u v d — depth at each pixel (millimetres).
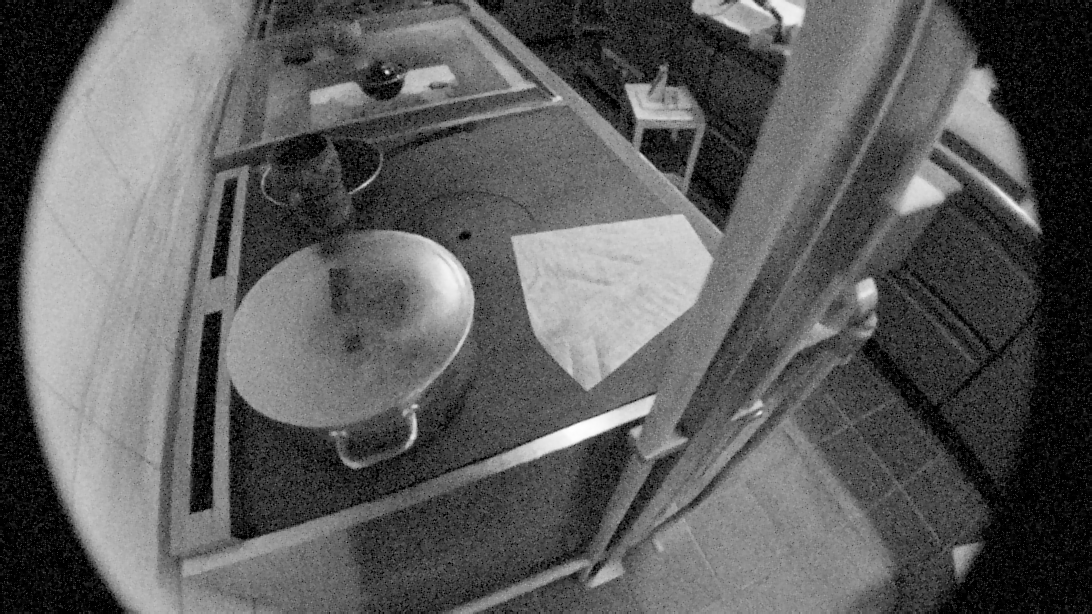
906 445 1417
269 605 691
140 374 565
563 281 710
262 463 518
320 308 510
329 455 499
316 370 458
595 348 625
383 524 508
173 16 944
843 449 1423
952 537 1192
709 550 1239
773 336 331
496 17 3670
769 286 295
